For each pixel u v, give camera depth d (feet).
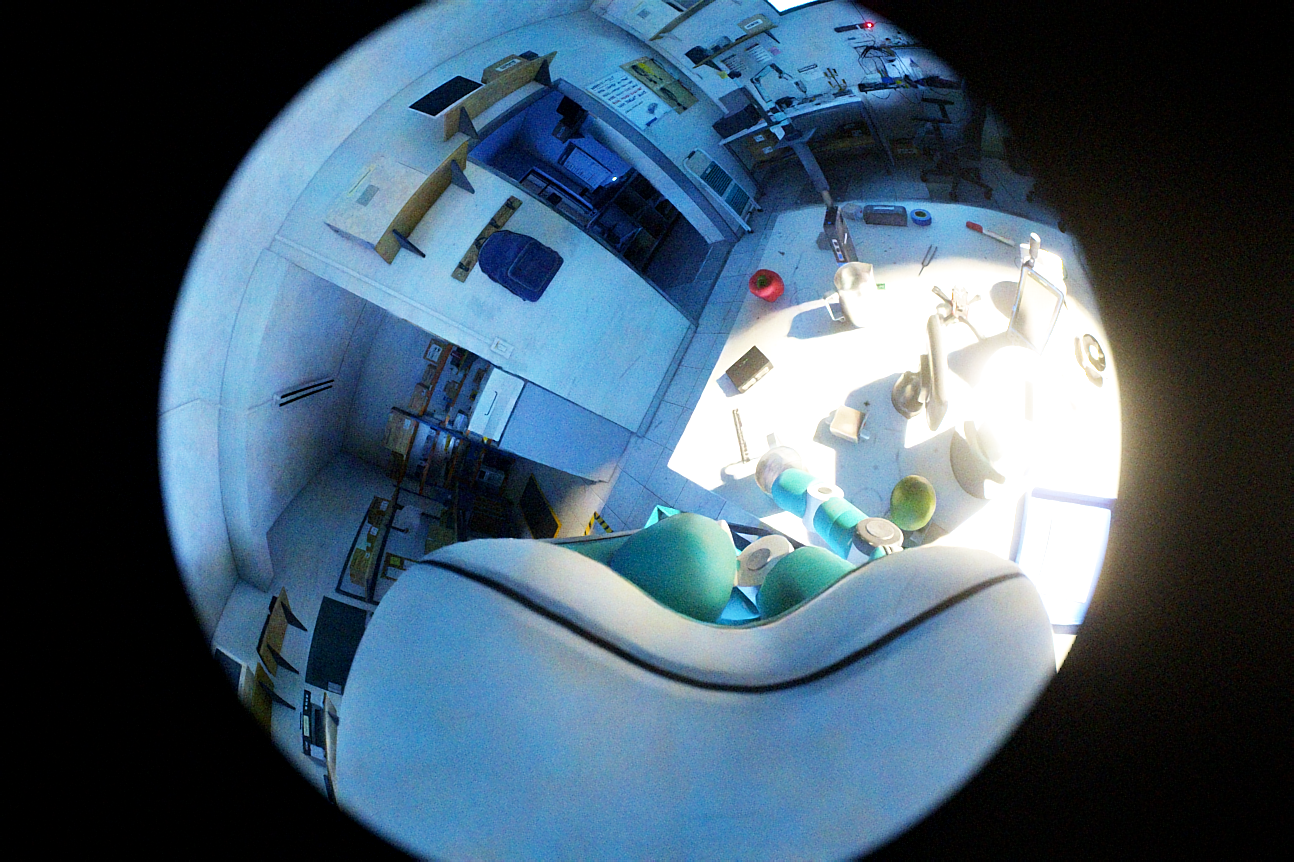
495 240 3.352
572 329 4.971
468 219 3.205
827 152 4.398
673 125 4.288
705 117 4.567
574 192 11.594
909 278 1.009
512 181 3.281
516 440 5.371
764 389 1.693
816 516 0.291
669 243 9.988
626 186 8.439
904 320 1.032
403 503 9.228
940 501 0.708
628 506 6.105
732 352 2.012
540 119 6.669
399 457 9.787
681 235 9.504
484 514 10.361
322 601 2.827
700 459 1.890
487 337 4.142
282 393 2.880
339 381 6.567
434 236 2.990
